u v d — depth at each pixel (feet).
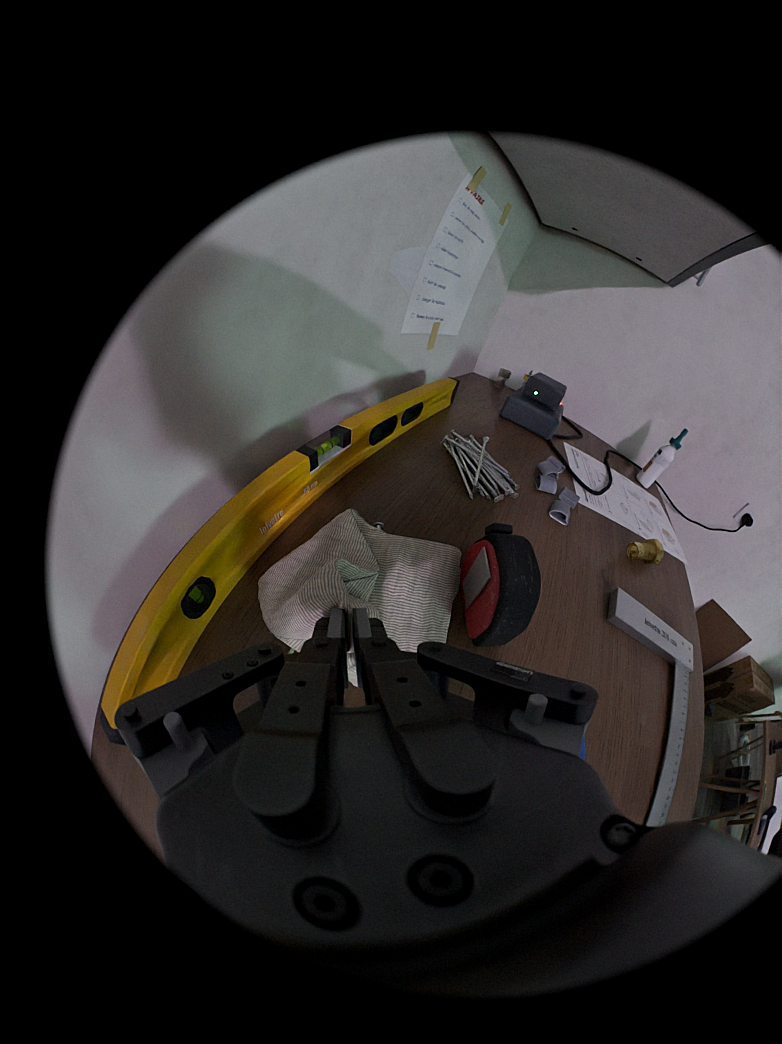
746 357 0.800
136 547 0.234
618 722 0.600
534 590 0.482
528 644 0.656
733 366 0.946
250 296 0.193
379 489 0.776
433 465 0.932
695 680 0.803
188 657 0.307
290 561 0.482
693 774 0.539
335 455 0.652
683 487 1.993
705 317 0.786
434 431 1.082
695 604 2.927
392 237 0.336
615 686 0.667
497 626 0.493
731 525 1.949
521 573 0.475
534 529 0.919
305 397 0.649
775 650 2.668
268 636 0.435
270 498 0.472
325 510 0.663
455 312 1.052
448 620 0.576
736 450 1.439
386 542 0.569
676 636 0.827
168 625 0.244
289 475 0.502
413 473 0.870
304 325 0.423
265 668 0.166
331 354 0.615
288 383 0.538
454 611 0.639
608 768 0.510
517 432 1.374
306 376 0.588
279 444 0.666
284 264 0.185
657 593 1.007
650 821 0.404
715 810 2.615
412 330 0.893
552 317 1.387
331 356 0.622
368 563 0.517
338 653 0.231
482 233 0.555
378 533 0.580
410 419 0.984
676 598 1.057
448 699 0.274
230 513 0.380
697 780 0.524
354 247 0.289
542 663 0.638
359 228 0.224
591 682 0.651
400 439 0.966
